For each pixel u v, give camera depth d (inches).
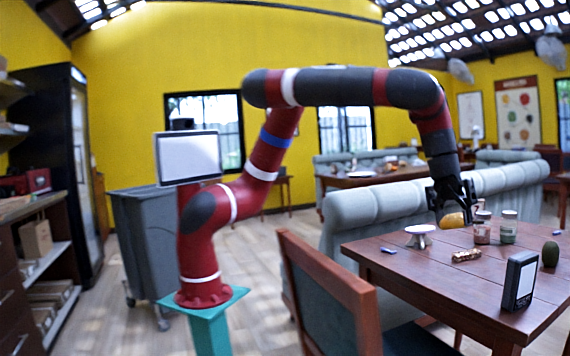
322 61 203.69
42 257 69.08
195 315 36.55
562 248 27.64
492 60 195.75
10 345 38.40
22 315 45.97
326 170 165.80
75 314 77.15
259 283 99.86
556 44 133.38
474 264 29.31
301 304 31.83
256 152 39.70
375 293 17.69
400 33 237.73
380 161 177.49
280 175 182.95
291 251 29.80
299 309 33.31
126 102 168.11
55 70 85.29
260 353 62.54
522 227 37.45
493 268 27.40
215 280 40.27
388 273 32.21
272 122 38.26
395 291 34.51
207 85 182.12
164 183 36.32
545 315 17.43
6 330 38.62
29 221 80.80
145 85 170.73
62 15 124.06
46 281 80.49
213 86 183.28
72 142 89.46
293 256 29.55
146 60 169.47
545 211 134.11
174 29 172.74
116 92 165.68
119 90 166.14
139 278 78.24
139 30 166.20
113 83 164.60
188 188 38.81
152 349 63.65
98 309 81.46
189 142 39.03
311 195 208.11
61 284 79.10
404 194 49.37
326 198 48.09
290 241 29.42
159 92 173.70
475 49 202.57
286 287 72.63
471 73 220.80
